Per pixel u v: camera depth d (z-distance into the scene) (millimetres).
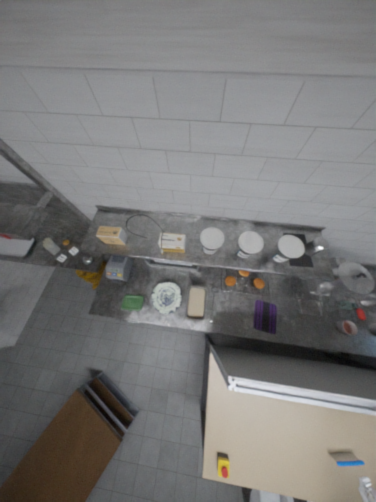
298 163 544
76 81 415
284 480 881
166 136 517
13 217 735
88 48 359
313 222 833
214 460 918
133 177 704
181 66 367
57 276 2213
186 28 317
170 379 1689
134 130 513
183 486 1365
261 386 577
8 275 1716
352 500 846
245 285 1215
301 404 1018
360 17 281
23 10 322
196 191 733
